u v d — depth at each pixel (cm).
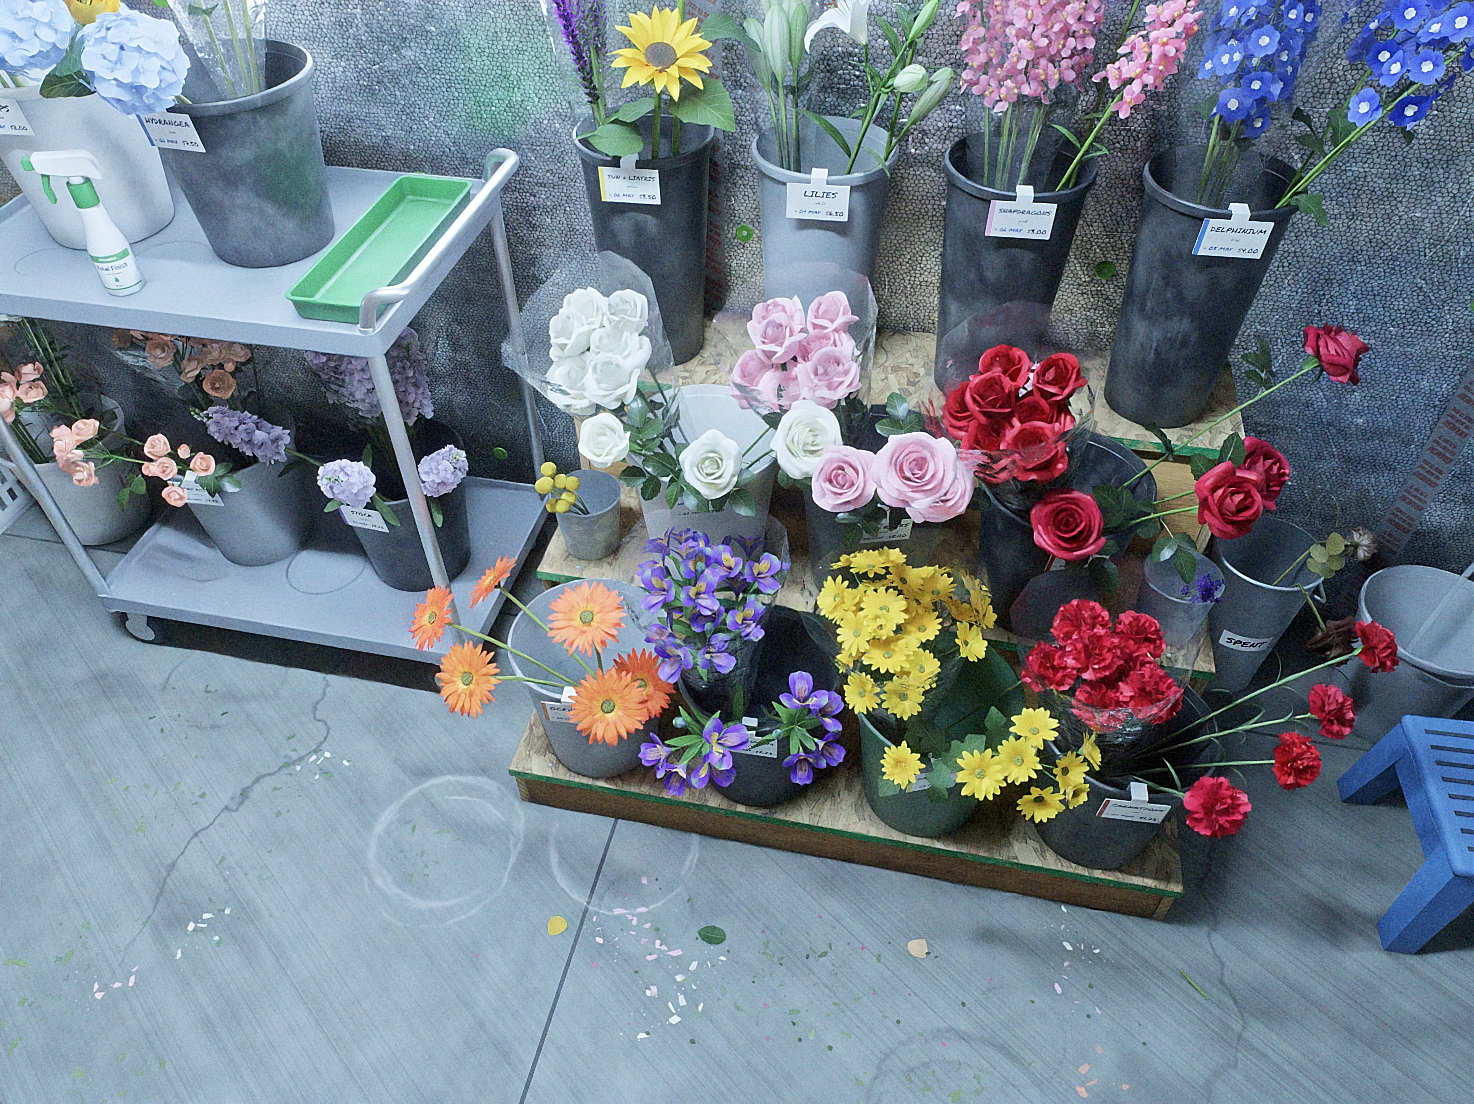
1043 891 180.1
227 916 181.4
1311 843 188.5
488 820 194.0
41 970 175.1
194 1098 160.6
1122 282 180.1
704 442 142.2
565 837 191.4
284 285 164.4
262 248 165.5
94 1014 169.8
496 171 172.2
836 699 144.1
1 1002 171.4
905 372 185.4
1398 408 185.0
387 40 178.2
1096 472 172.4
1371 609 204.6
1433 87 150.1
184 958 176.2
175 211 182.4
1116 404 175.2
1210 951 174.8
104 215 155.9
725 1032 166.5
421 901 182.9
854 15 129.7
